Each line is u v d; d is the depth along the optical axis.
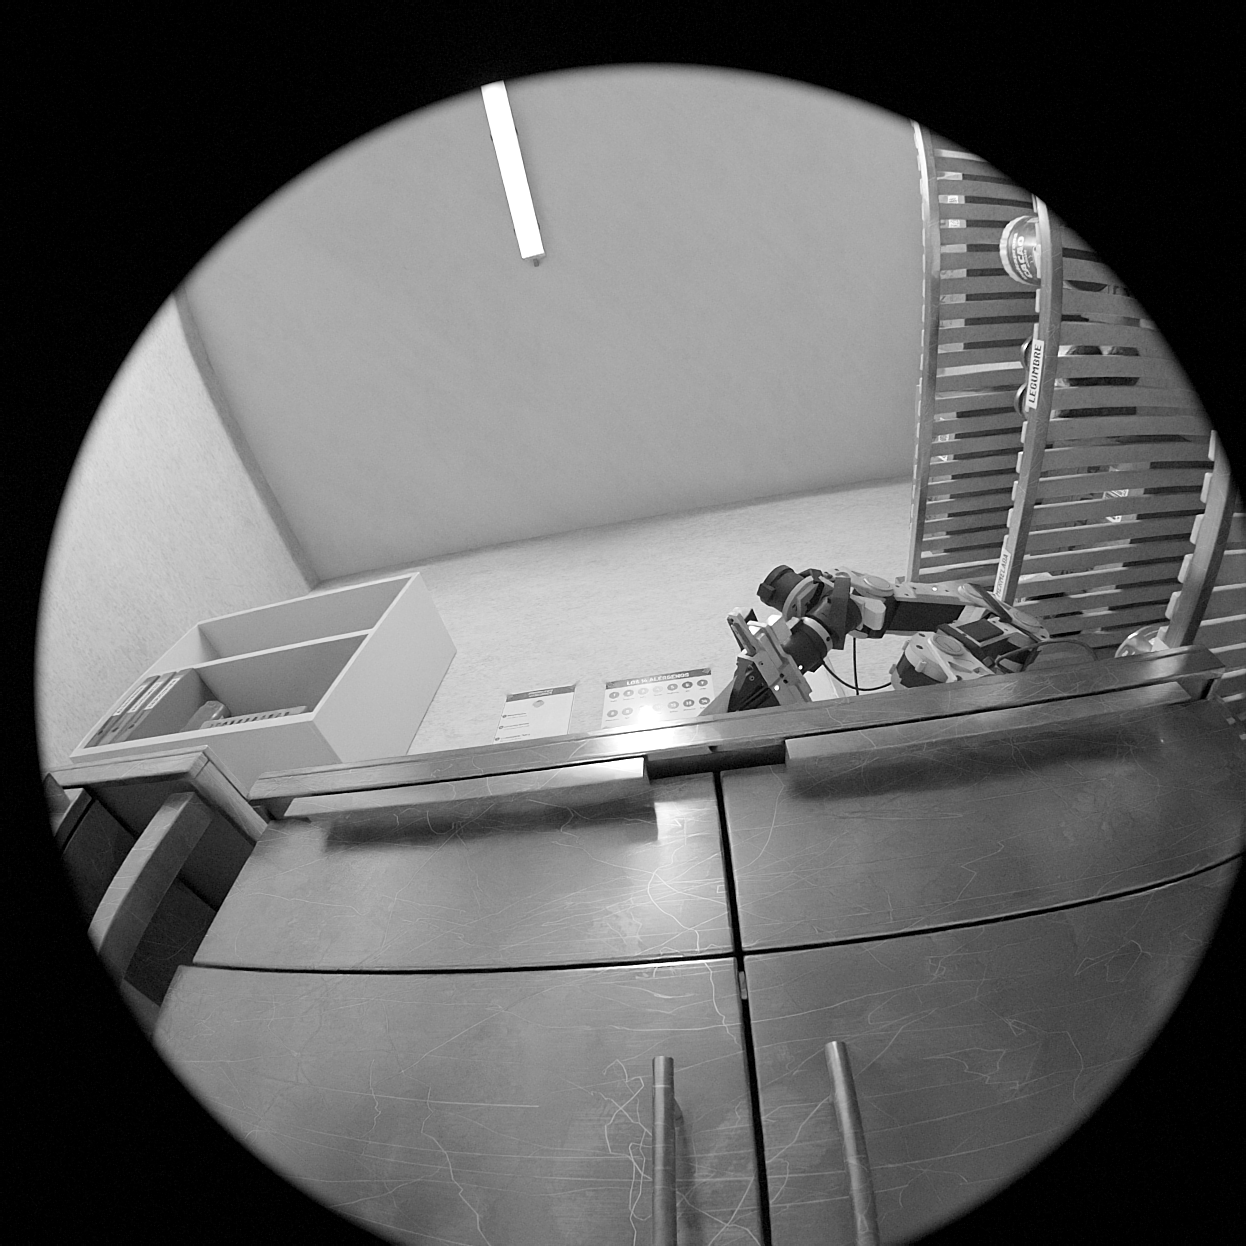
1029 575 1.005
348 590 1.624
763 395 2.125
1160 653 0.449
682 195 1.695
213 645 1.749
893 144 1.540
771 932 0.363
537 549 2.381
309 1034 0.352
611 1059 0.316
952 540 1.342
